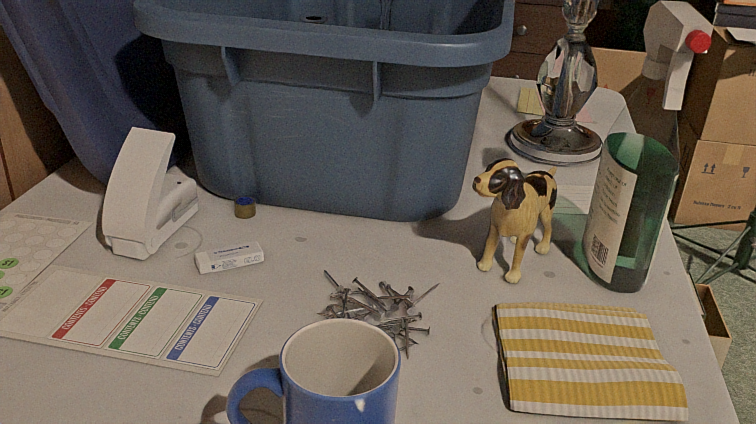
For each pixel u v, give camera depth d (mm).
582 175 932
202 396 548
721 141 2192
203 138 785
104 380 559
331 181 778
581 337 614
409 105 709
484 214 826
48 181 850
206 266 690
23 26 695
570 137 969
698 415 554
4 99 802
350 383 512
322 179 779
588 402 543
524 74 2502
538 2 2375
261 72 714
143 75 876
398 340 618
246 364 583
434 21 1165
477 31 1145
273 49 664
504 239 778
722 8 2192
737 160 2212
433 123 721
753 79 2086
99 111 765
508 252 754
